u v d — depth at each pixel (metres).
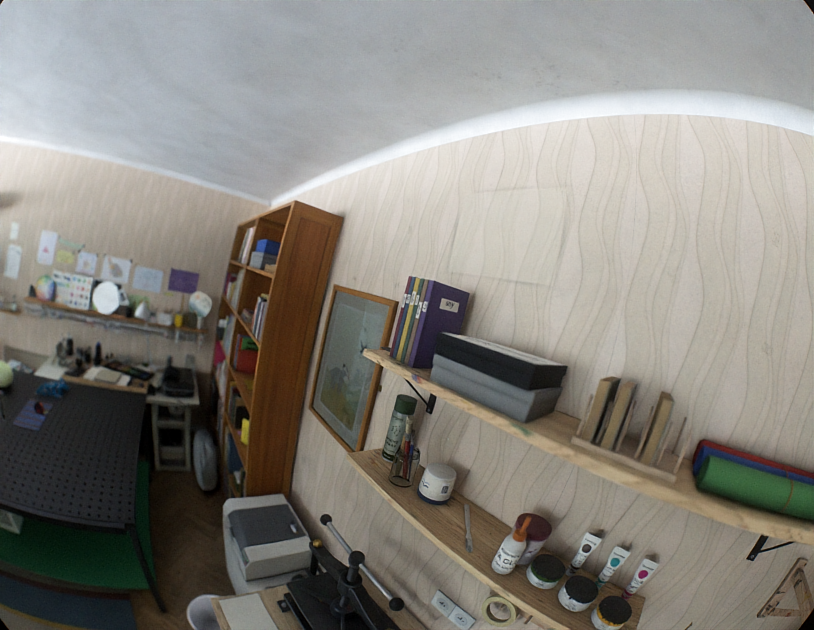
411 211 1.091
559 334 0.628
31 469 0.470
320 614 0.589
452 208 0.937
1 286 0.977
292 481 1.539
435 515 0.623
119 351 2.034
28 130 0.722
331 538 1.171
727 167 0.336
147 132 1.223
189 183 2.235
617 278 0.541
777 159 0.222
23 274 1.183
